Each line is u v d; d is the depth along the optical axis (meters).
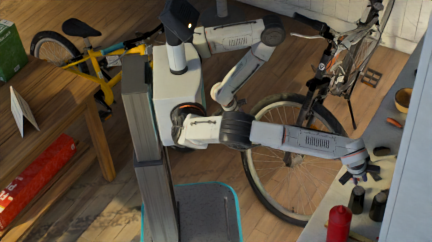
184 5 2.119
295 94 3.028
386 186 2.416
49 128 2.902
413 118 1.392
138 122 2.346
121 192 3.519
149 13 4.708
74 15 4.757
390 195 1.610
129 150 3.740
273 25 2.469
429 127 1.383
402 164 1.509
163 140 2.363
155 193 2.644
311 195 3.413
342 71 3.471
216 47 2.516
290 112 3.871
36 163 3.291
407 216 1.628
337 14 4.311
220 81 4.116
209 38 2.480
